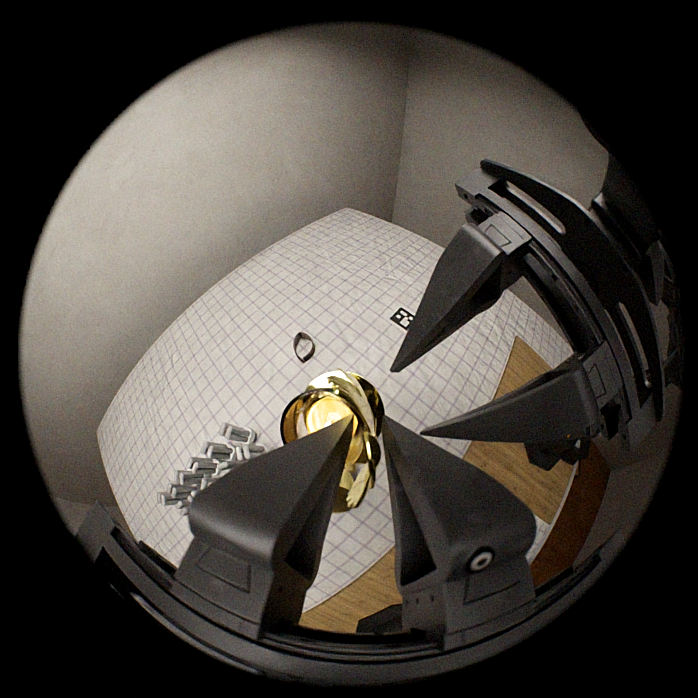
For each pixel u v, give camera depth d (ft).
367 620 0.520
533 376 1.354
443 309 0.252
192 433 1.176
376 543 0.902
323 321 1.619
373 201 3.701
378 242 2.145
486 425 0.210
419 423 1.260
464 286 0.223
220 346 1.515
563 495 0.820
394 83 1.247
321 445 0.195
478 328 1.612
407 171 3.322
